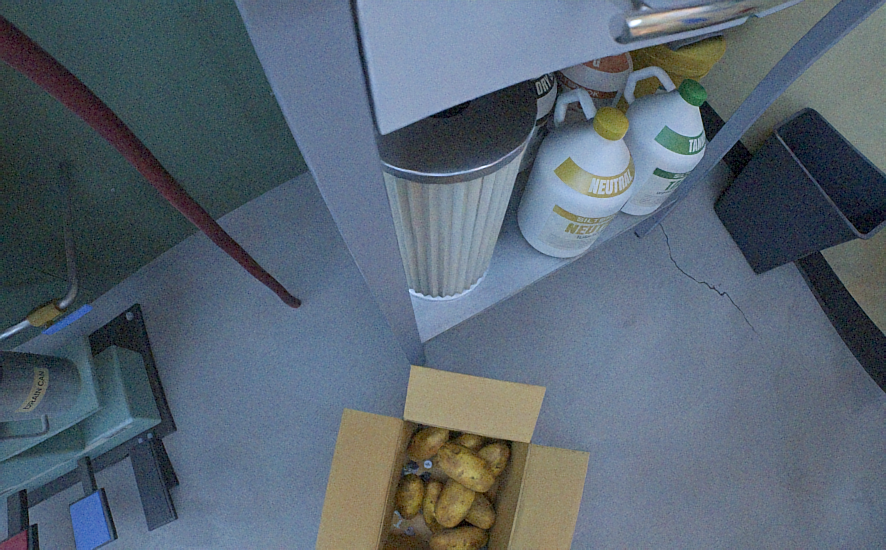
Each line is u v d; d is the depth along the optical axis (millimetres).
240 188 930
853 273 811
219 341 875
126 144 187
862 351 862
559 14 148
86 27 423
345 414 551
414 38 129
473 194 380
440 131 343
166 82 561
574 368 875
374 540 551
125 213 743
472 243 505
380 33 120
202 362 857
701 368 875
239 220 975
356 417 562
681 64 755
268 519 750
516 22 144
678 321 912
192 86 605
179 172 761
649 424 834
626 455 812
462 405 601
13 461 519
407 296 391
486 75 167
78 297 839
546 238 660
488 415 603
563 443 822
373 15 112
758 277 956
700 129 546
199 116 674
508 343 891
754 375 867
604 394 857
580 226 589
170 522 726
